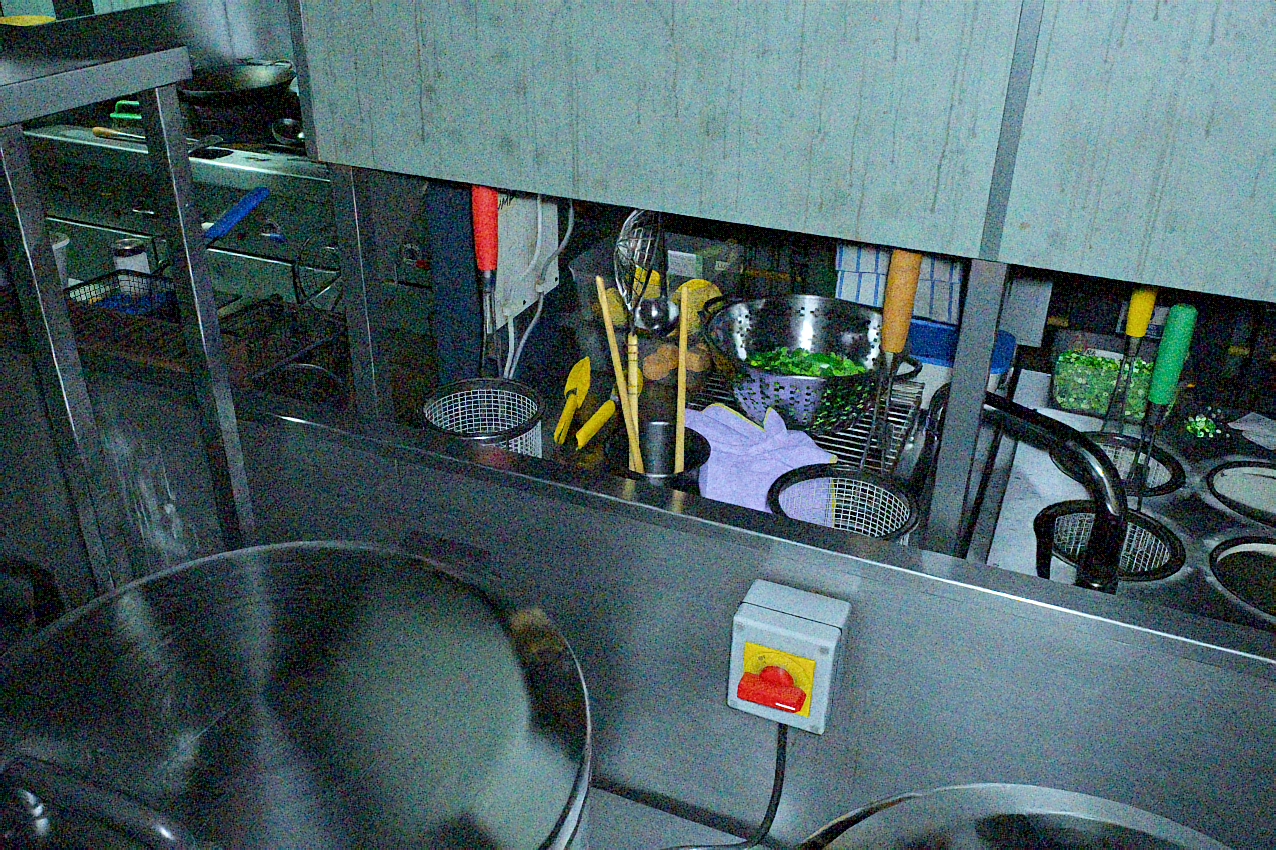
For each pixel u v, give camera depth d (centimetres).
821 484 125.0
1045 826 71.9
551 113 93.1
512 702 75.8
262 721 73.2
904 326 107.0
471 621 83.2
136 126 377.4
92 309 138.6
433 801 68.1
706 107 87.6
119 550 102.2
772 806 107.8
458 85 95.4
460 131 97.4
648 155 91.3
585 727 77.2
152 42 97.3
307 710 74.2
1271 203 74.9
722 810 115.8
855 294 140.3
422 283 322.5
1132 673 89.8
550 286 164.9
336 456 115.4
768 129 86.4
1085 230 80.4
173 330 133.5
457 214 154.2
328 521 120.4
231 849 64.6
